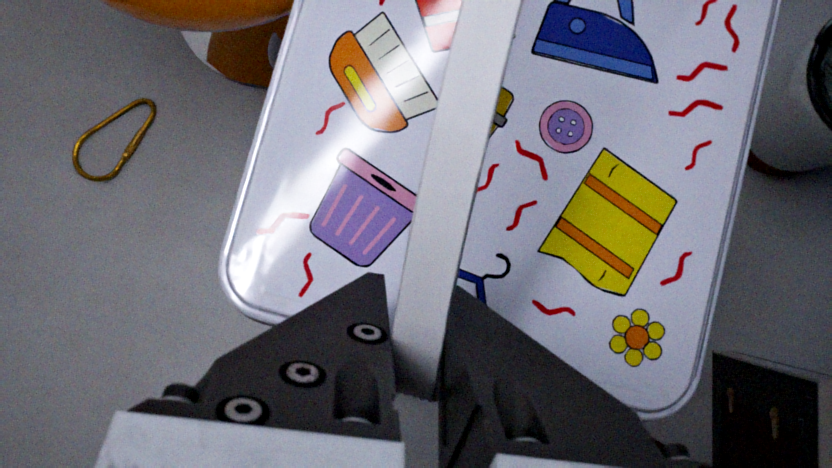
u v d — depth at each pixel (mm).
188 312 507
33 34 527
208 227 514
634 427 124
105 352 504
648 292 188
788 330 509
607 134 192
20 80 523
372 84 194
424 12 196
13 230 512
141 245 512
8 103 522
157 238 512
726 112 193
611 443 118
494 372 133
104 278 509
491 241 189
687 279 188
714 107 193
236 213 192
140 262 511
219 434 99
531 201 190
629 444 119
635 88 194
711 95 194
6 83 523
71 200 515
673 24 196
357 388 123
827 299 512
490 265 188
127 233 513
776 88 449
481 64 121
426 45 195
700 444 501
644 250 189
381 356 130
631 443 119
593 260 189
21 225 513
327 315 141
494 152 192
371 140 192
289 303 187
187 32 520
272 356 123
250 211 190
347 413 111
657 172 191
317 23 196
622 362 186
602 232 189
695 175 191
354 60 195
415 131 192
